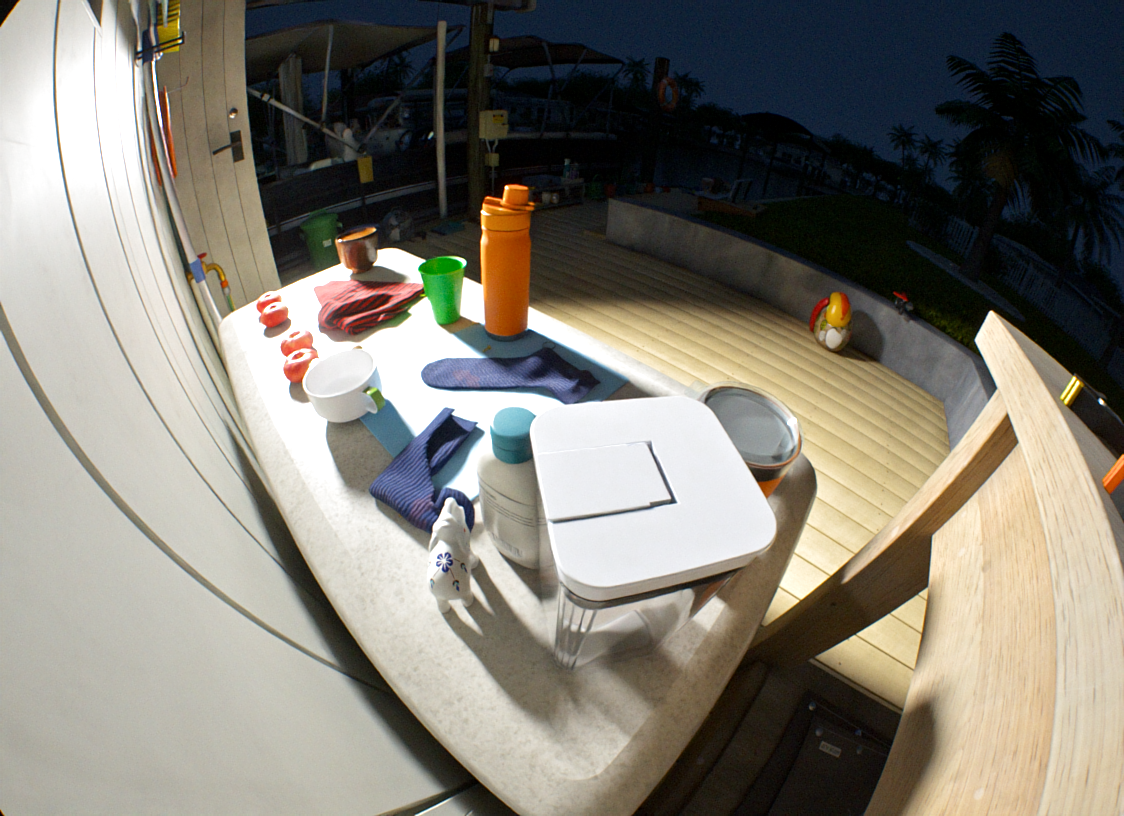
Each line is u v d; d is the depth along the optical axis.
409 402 0.501
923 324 1.692
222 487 0.383
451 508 0.308
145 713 0.054
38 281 0.060
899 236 5.024
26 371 0.052
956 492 0.252
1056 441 0.098
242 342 0.596
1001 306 3.110
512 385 0.534
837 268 2.347
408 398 0.507
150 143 0.431
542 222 3.170
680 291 2.259
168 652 0.096
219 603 0.191
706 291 2.310
